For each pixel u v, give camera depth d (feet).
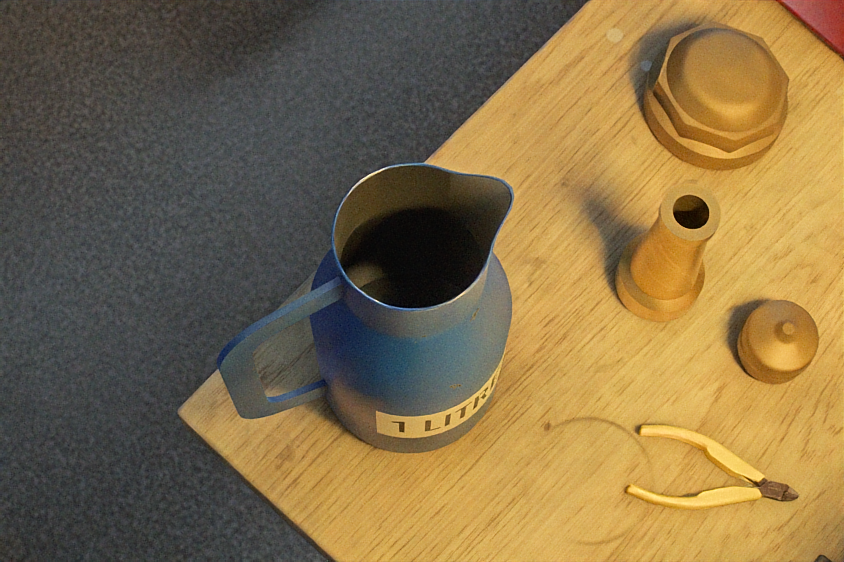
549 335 2.713
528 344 2.705
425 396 2.251
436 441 2.546
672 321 2.729
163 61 6.407
